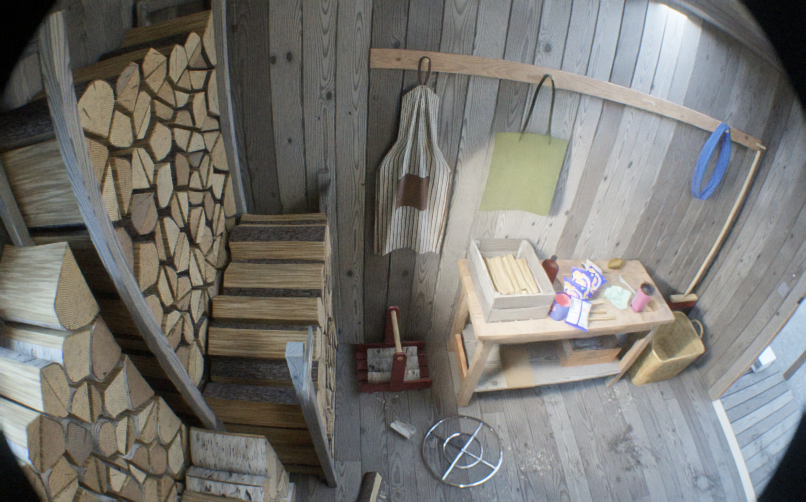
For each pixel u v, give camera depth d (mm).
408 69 1346
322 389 1396
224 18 1107
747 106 1389
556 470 1816
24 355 521
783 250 1504
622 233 1989
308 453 1500
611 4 1144
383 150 1596
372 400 2149
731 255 2029
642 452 1848
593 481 1739
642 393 2195
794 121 1252
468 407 2145
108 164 660
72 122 465
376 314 2279
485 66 1345
